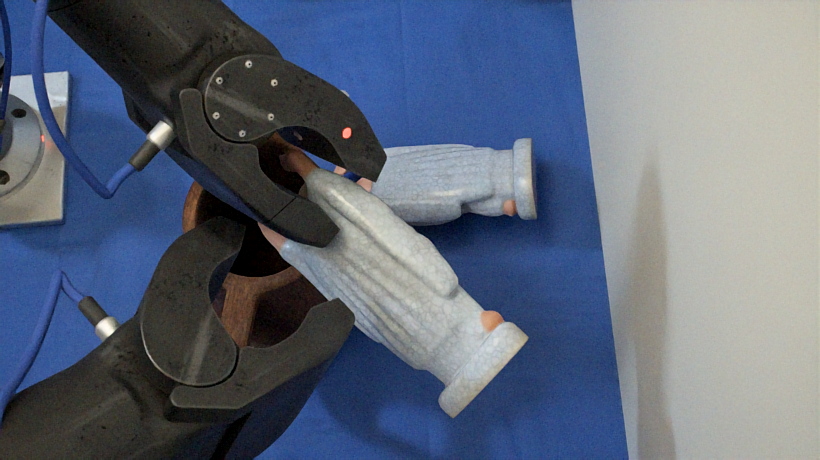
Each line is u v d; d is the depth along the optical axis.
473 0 1.090
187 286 0.563
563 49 1.065
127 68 0.578
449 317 0.654
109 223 1.038
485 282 0.994
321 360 0.572
